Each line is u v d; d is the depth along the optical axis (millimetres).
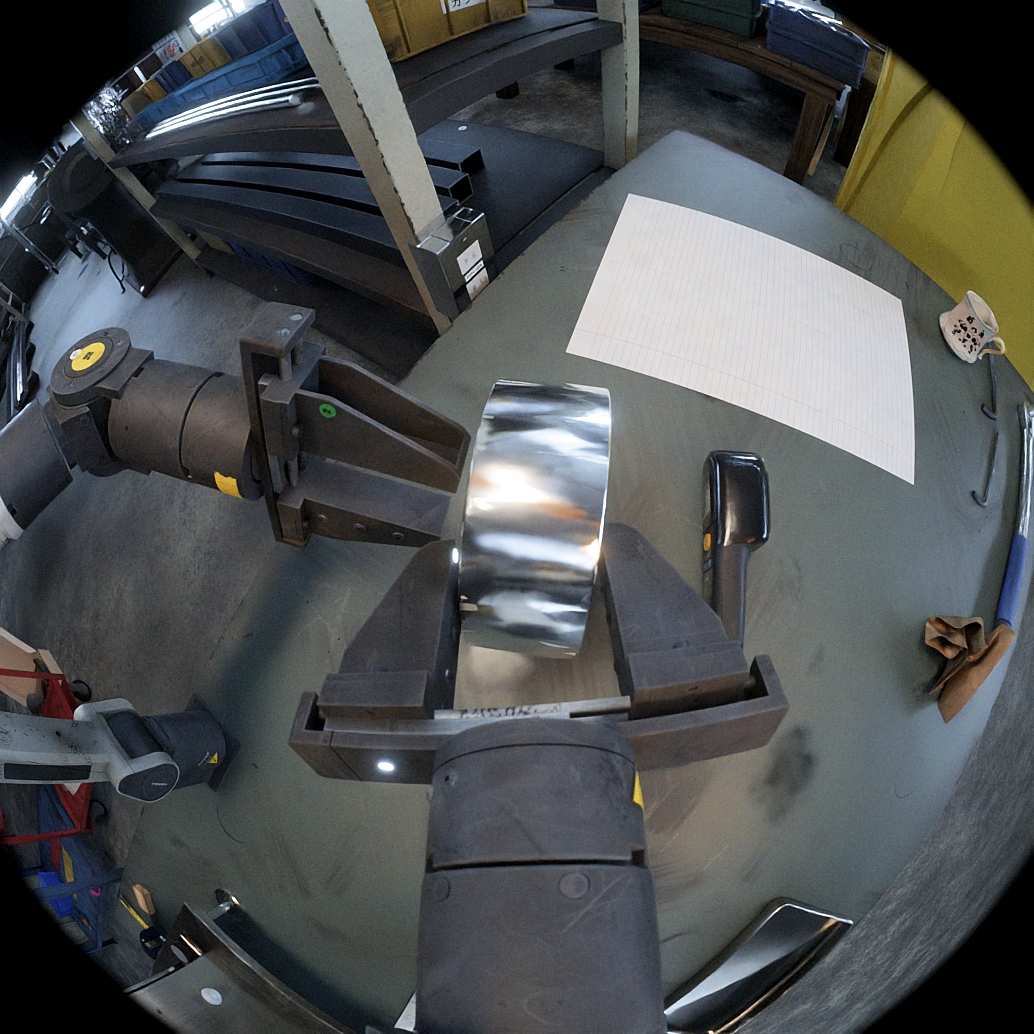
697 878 334
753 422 423
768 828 336
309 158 724
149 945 300
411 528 227
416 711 126
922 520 376
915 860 701
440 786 104
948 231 460
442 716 134
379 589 433
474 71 295
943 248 511
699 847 343
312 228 674
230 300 1399
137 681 1117
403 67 316
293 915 362
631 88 471
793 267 458
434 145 663
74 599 1234
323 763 129
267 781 403
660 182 512
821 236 467
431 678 139
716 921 317
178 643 1122
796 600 382
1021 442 363
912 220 507
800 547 392
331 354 1251
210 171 830
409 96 291
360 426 172
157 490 1251
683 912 326
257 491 206
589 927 66
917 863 695
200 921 284
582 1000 51
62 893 490
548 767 97
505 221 647
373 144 298
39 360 1791
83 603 1220
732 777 355
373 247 630
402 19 253
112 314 1609
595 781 96
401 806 385
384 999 323
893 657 353
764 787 348
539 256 497
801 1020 572
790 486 405
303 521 226
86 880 679
